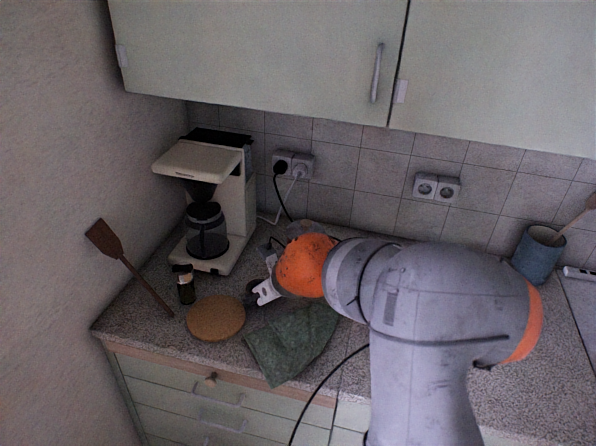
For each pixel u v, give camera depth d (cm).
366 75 78.4
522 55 70.3
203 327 101.0
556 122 75.1
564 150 77.6
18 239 75.2
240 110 124.3
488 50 71.1
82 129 86.2
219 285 114.5
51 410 92.1
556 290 120.3
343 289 61.1
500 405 89.5
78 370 99.2
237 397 105.7
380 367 43.9
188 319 102.8
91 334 101.8
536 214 121.1
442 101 77.9
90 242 95.4
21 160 72.8
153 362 102.5
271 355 95.8
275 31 77.7
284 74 82.0
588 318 112.9
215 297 109.3
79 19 79.7
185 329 101.6
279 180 135.5
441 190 121.2
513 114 76.2
